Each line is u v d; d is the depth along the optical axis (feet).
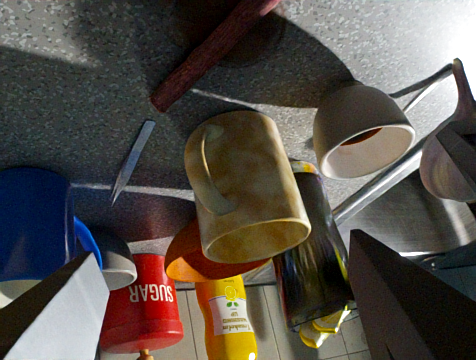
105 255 1.363
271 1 0.741
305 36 0.895
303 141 1.261
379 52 0.982
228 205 0.895
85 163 1.131
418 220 2.917
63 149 1.058
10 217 0.990
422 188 3.104
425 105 1.222
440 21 0.924
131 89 0.928
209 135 0.998
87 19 0.744
